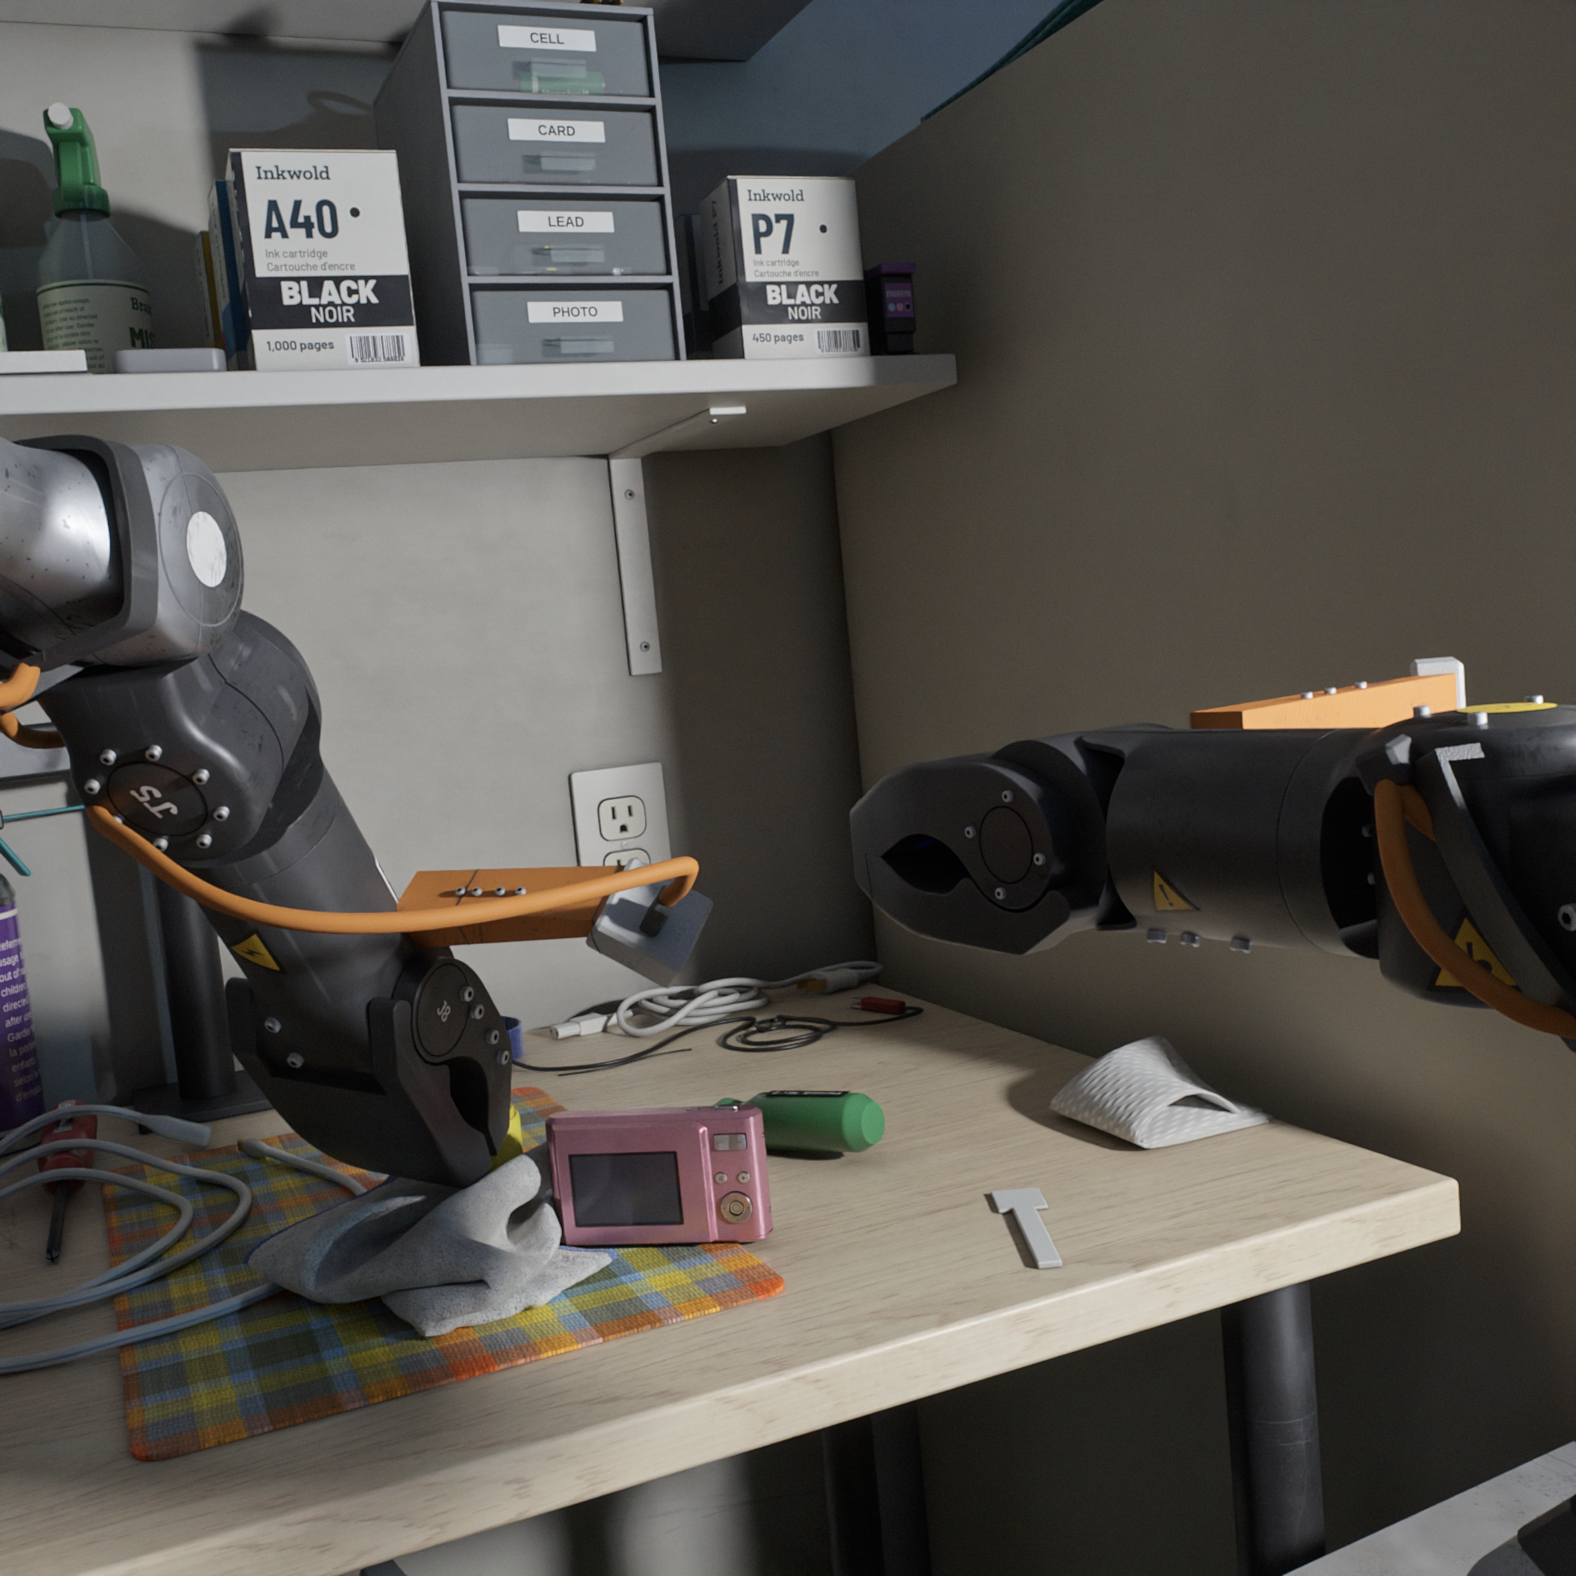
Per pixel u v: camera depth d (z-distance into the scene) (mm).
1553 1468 662
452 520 1137
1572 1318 695
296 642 1100
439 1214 660
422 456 1091
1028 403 981
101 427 853
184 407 821
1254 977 857
